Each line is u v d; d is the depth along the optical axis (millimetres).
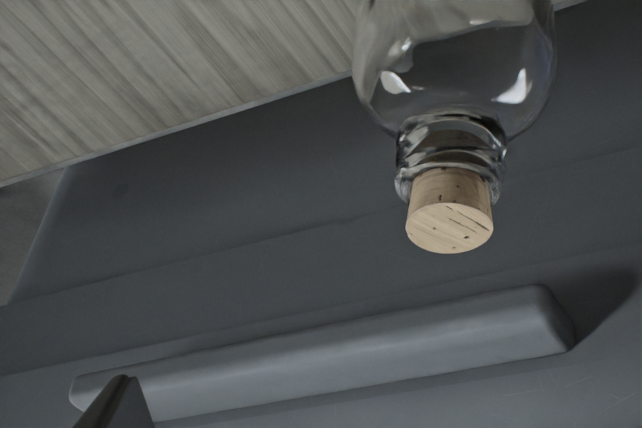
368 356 330
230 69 306
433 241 189
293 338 341
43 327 459
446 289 354
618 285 322
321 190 451
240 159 494
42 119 332
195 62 305
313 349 335
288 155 477
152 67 308
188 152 519
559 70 425
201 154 512
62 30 299
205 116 327
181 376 357
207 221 477
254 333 386
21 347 458
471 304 314
